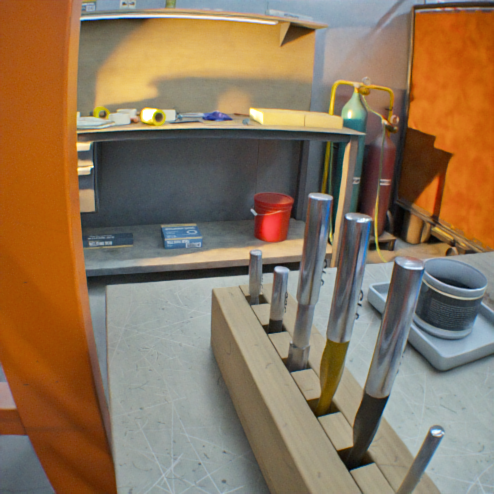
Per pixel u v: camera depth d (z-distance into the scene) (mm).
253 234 2591
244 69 2443
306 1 2381
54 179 308
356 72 2680
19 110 277
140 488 213
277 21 2207
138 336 361
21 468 1066
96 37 2108
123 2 1959
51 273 337
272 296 274
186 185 2687
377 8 2512
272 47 2427
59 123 292
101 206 2577
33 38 257
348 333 193
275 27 2375
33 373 370
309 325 235
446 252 2834
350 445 188
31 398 381
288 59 2486
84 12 1876
